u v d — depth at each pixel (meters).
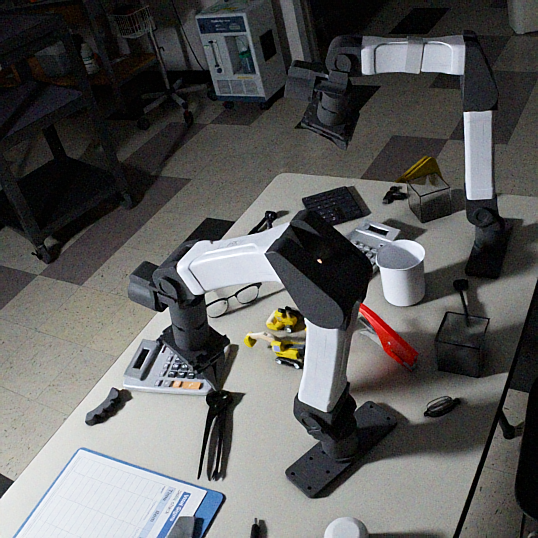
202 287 0.876
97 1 3.961
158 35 4.441
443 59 1.082
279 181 1.752
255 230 1.578
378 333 1.169
